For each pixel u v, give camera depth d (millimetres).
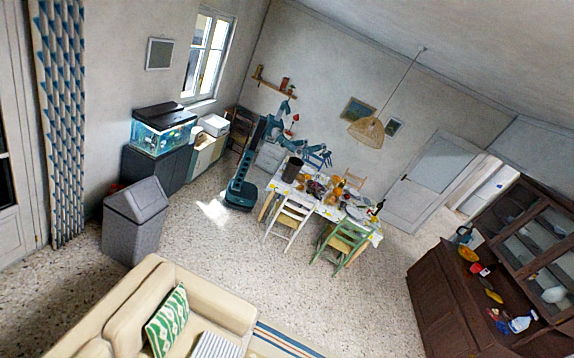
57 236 2120
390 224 5179
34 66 1449
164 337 1437
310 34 4175
